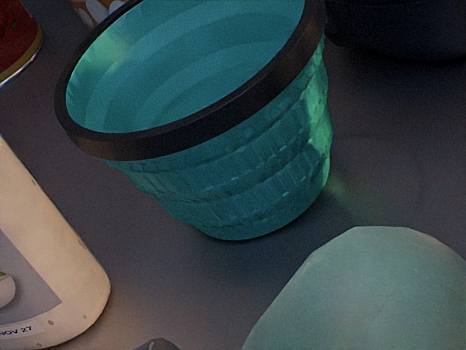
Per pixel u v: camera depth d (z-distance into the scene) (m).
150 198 0.394
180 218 0.340
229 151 0.297
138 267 0.364
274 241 0.339
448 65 0.366
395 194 0.327
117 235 0.386
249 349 0.088
